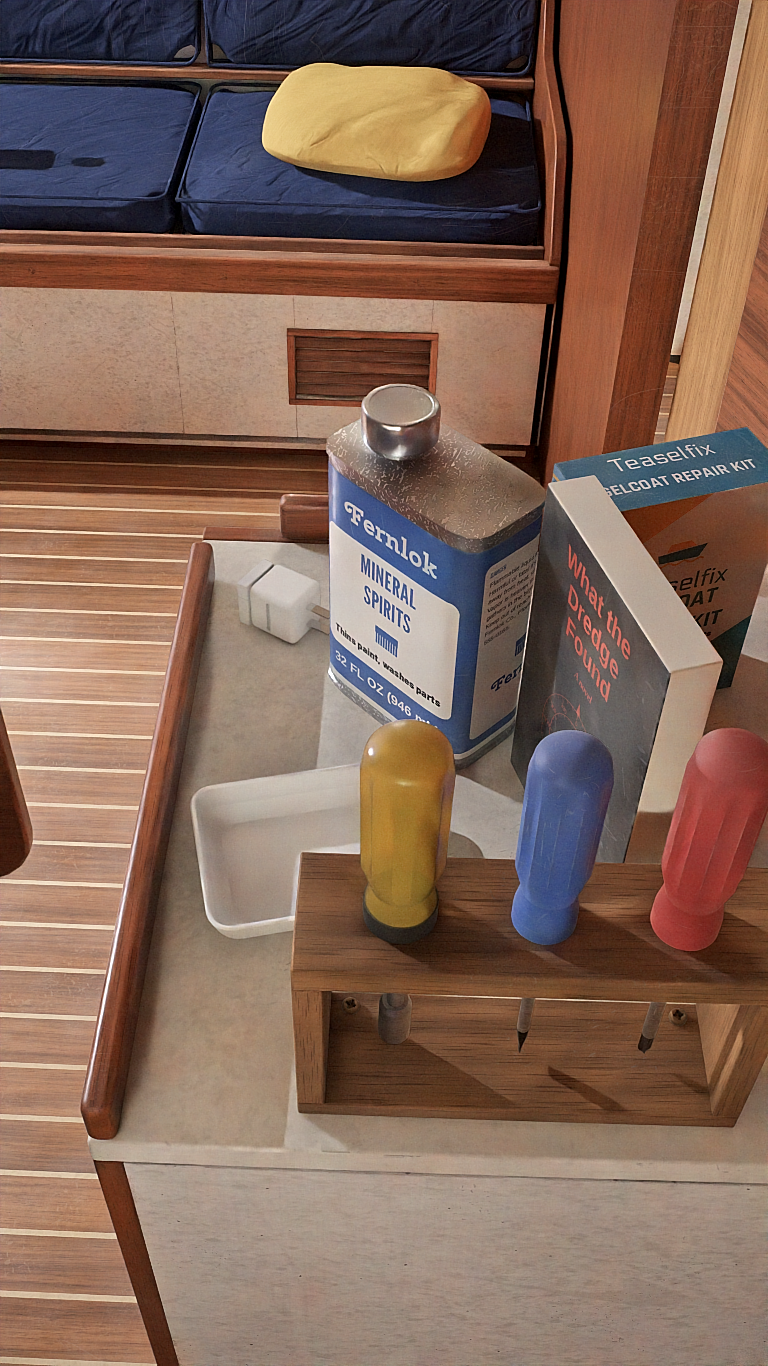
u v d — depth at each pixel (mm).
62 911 1675
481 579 626
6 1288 1349
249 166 2166
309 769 719
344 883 526
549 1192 590
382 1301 690
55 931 1654
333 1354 751
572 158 2020
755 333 1365
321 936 508
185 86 2442
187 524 2221
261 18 2311
